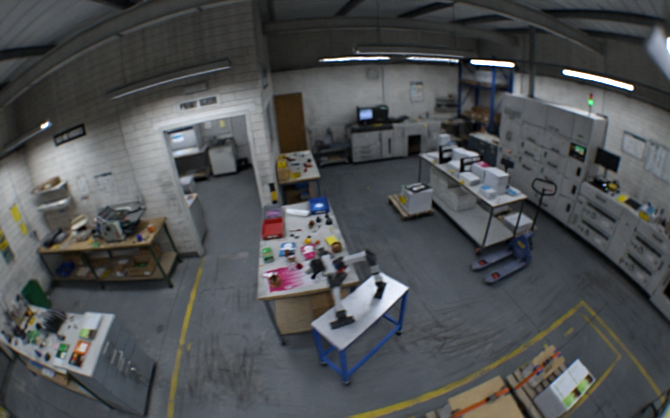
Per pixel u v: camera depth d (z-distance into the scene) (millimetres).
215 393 1845
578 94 4205
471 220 3982
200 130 6748
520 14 2633
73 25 1505
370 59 7061
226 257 3858
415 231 4210
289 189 5481
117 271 2947
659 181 2298
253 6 2824
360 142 6874
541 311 2331
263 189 3663
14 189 1973
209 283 3317
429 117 7658
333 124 7603
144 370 1745
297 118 7216
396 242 3996
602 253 2726
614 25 1979
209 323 2676
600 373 1244
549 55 4739
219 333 2554
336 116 7562
